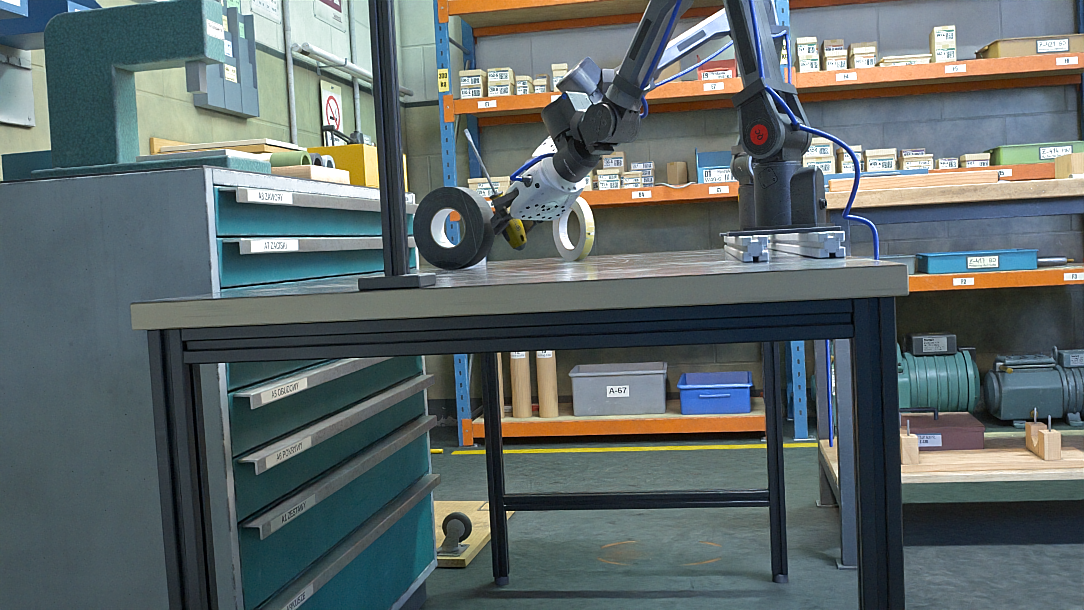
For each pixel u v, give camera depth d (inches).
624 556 106.97
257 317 38.85
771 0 75.42
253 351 39.37
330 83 152.14
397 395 83.68
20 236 58.60
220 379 57.12
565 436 175.65
